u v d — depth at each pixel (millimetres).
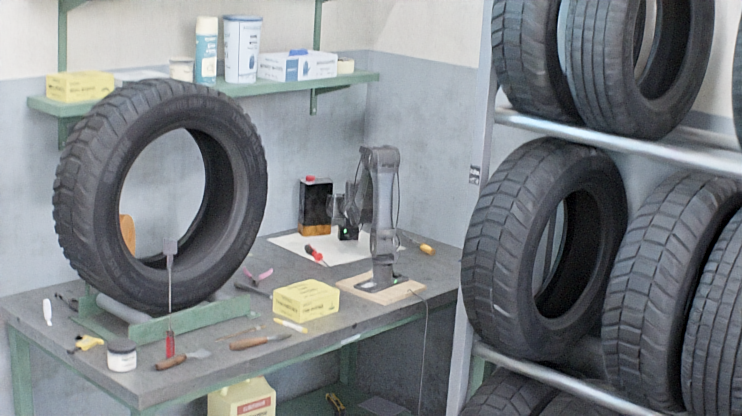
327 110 3595
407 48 3552
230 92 2991
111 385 2357
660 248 2337
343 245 3446
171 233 3205
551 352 2821
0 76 2636
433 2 3438
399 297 2972
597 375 3211
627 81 2361
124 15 2884
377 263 3014
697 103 2825
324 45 3509
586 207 3101
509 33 2500
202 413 3484
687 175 2486
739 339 2180
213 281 2706
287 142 3488
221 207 2908
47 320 2648
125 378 2355
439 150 3526
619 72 2339
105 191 2384
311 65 3220
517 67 2527
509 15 2495
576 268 3132
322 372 3906
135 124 2409
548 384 2884
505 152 3332
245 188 2737
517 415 2808
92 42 2827
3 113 2669
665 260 2312
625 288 2364
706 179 2451
